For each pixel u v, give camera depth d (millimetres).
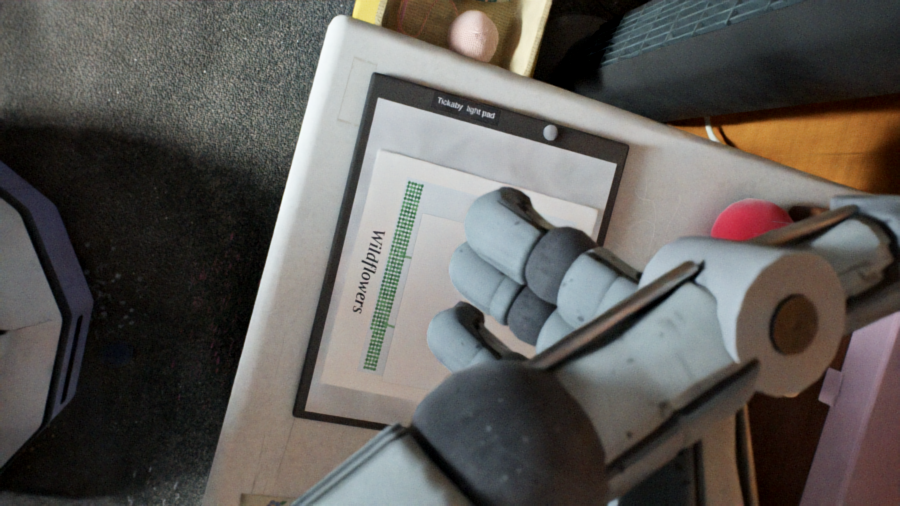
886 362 427
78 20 1073
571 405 67
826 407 460
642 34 858
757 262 73
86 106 1091
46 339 934
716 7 707
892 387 430
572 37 1219
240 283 1178
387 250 469
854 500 435
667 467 81
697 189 522
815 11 556
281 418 476
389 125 459
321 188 462
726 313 72
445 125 467
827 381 460
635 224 515
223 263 1168
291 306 468
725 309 73
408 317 478
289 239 462
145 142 1116
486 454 62
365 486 63
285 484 483
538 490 62
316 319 467
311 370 470
